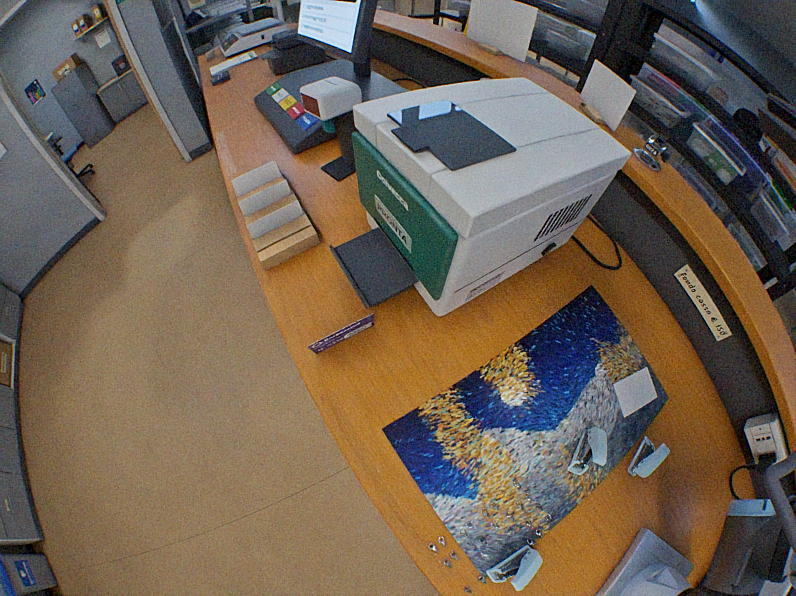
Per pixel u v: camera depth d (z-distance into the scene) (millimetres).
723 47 380
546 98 299
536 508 292
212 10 1349
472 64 485
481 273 321
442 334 387
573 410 344
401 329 389
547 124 266
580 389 356
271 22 897
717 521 241
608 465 311
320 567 924
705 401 339
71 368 1188
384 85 563
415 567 939
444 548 278
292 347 375
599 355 376
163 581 769
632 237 426
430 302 374
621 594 210
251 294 1428
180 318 1363
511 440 331
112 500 910
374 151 274
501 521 289
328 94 341
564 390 356
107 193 1870
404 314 398
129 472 999
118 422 1100
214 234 1593
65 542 673
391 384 360
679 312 390
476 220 209
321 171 514
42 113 1492
